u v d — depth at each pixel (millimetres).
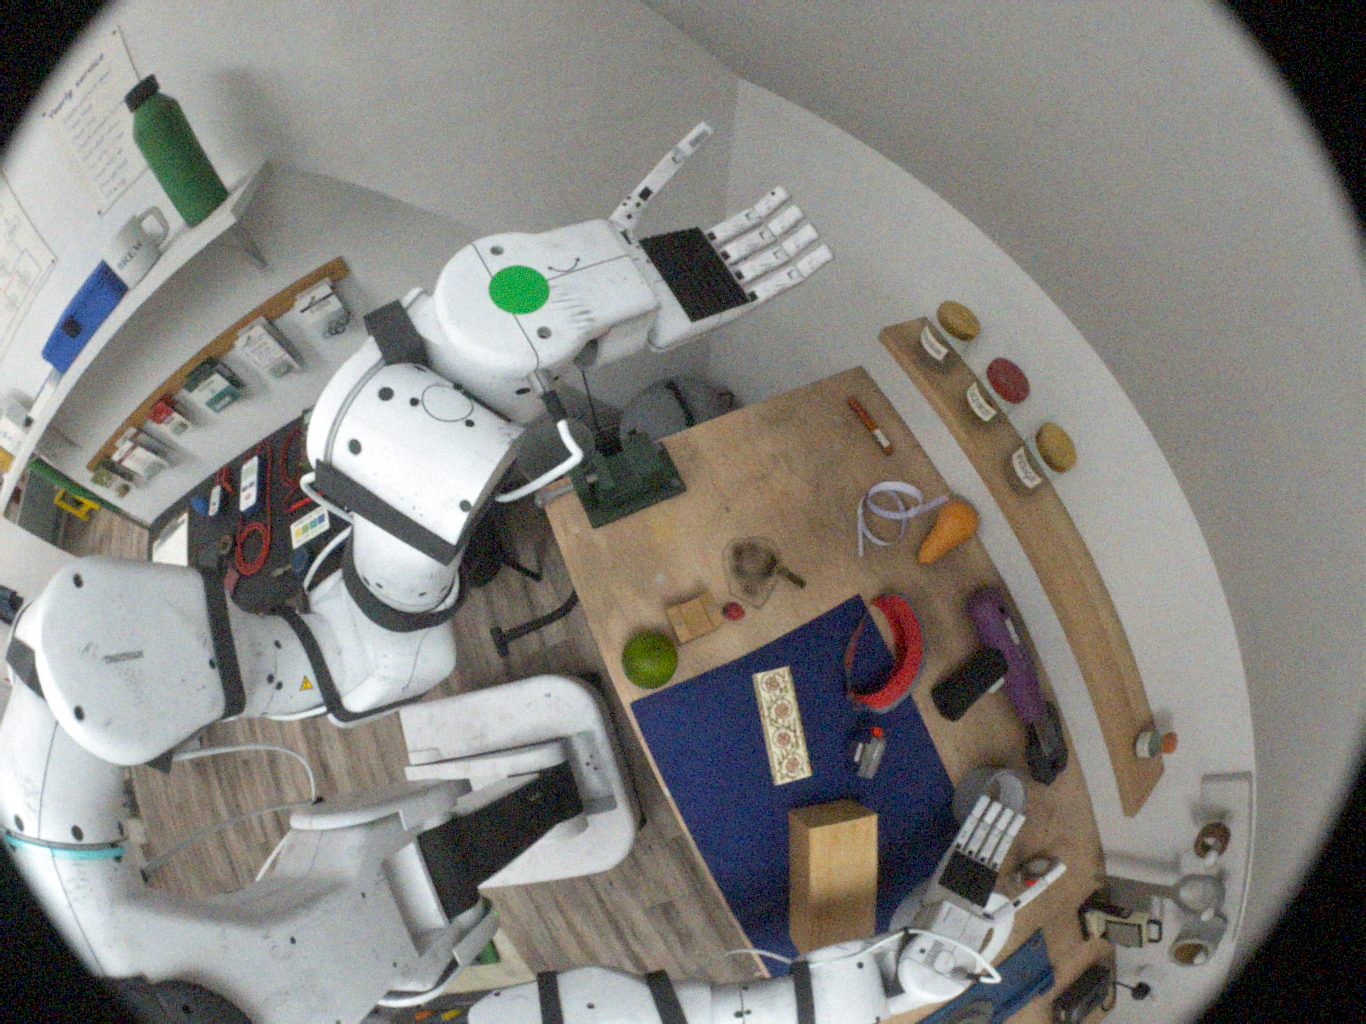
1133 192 105
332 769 1130
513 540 1497
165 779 936
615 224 271
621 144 689
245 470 757
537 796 641
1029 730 475
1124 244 148
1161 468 278
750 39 365
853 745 483
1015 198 249
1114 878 270
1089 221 170
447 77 439
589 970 239
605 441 1629
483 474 186
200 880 738
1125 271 168
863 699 484
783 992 210
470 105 502
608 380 1344
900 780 474
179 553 692
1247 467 117
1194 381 152
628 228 275
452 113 500
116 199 201
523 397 229
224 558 698
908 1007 175
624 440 593
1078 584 389
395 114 451
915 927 257
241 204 322
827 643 557
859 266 638
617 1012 194
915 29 144
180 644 135
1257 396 84
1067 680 474
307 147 409
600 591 591
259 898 132
